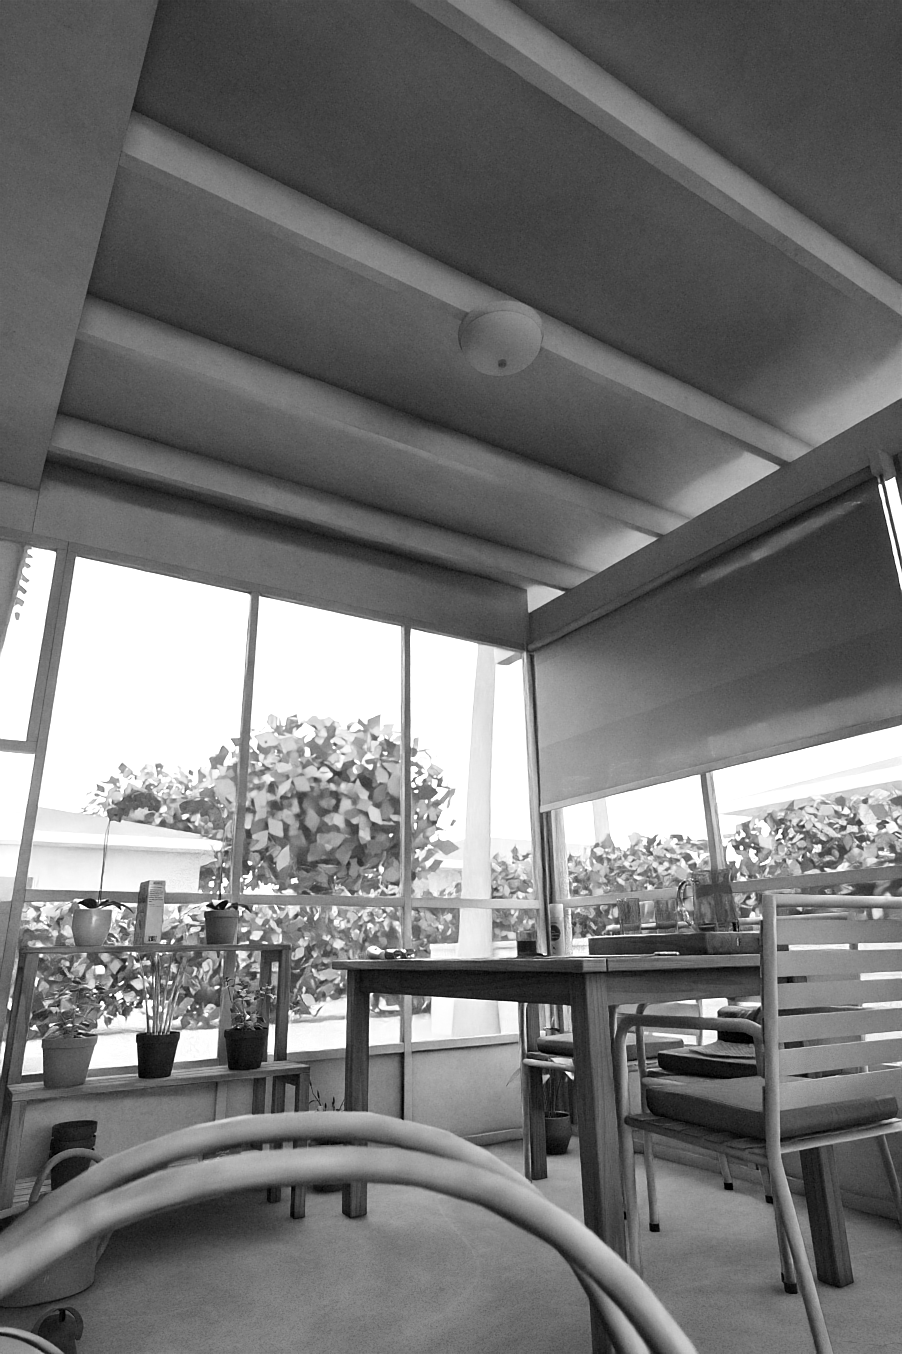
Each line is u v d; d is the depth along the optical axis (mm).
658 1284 1903
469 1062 3406
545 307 2469
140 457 3019
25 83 1676
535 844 3912
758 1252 2091
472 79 1821
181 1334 1697
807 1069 1519
